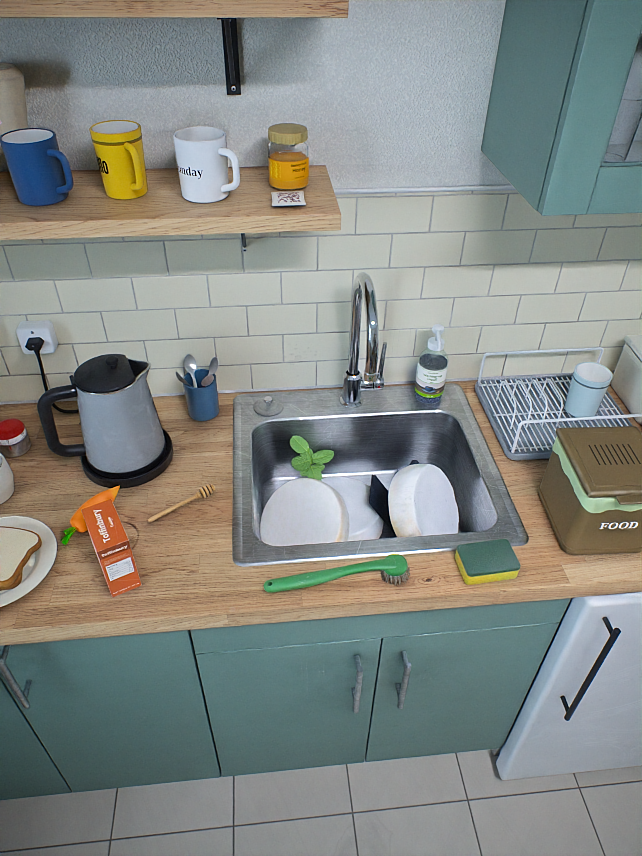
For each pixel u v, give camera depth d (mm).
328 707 1369
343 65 1072
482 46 1075
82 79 1045
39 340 1294
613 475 1052
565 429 1141
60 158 954
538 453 1306
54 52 1017
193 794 1658
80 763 1420
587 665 1281
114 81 1052
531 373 1538
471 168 1208
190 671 1214
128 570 1031
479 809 1641
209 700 1295
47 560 1087
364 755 1552
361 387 1411
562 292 1398
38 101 1059
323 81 1084
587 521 1068
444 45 1068
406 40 1057
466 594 1069
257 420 1400
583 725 1473
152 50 1029
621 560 1125
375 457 1498
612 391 1503
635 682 1354
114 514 1031
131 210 998
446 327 1426
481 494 1283
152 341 1371
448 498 1344
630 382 1430
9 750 1346
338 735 1464
